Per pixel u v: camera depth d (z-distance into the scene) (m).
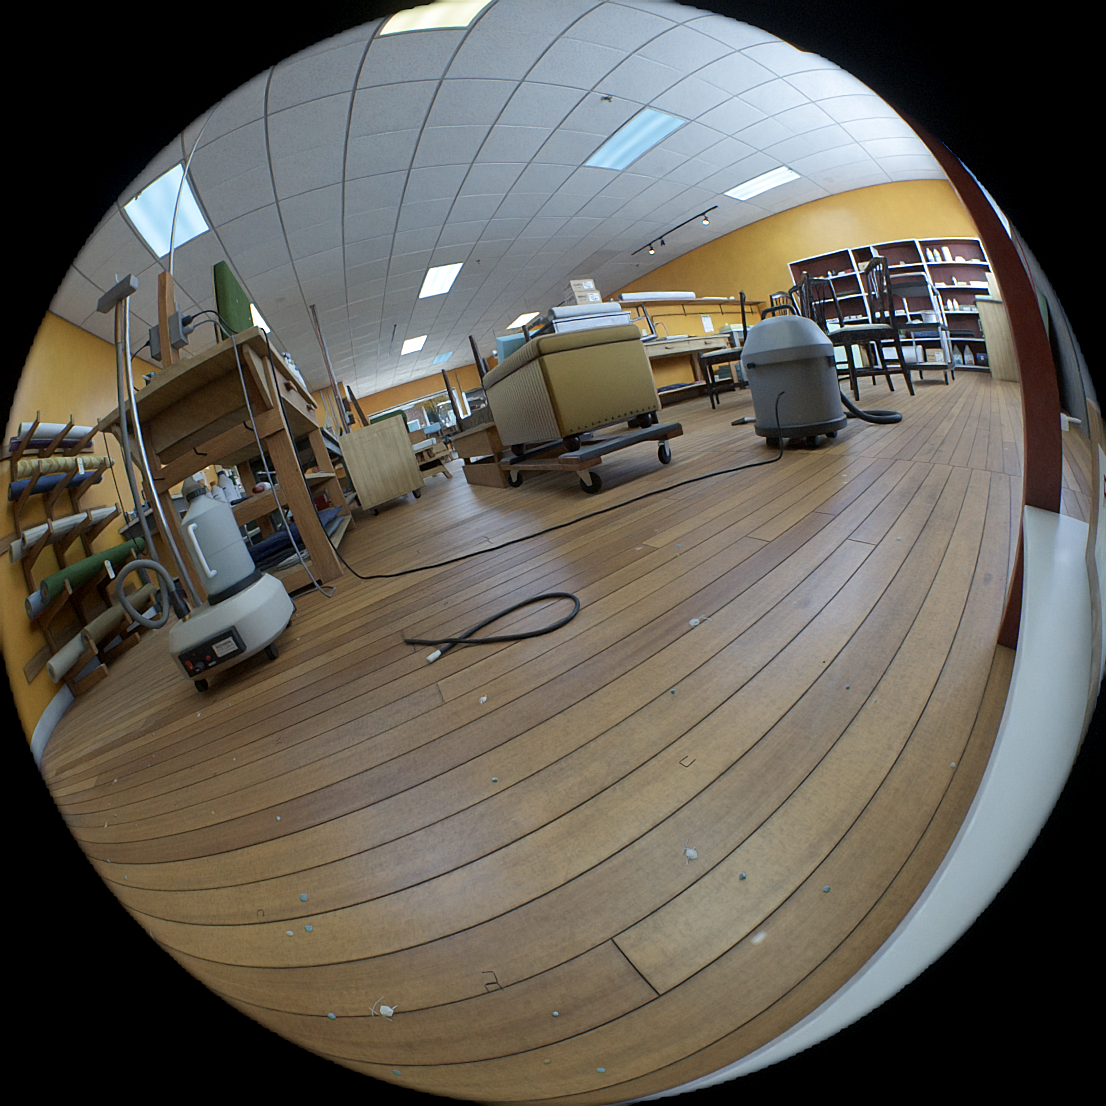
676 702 0.366
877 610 0.365
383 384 11.458
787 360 0.985
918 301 3.079
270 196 1.642
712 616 0.482
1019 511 0.356
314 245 2.763
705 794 0.258
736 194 3.645
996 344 1.617
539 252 5.158
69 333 0.818
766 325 1.014
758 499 0.814
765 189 3.392
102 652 1.309
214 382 0.922
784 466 0.991
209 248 1.754
